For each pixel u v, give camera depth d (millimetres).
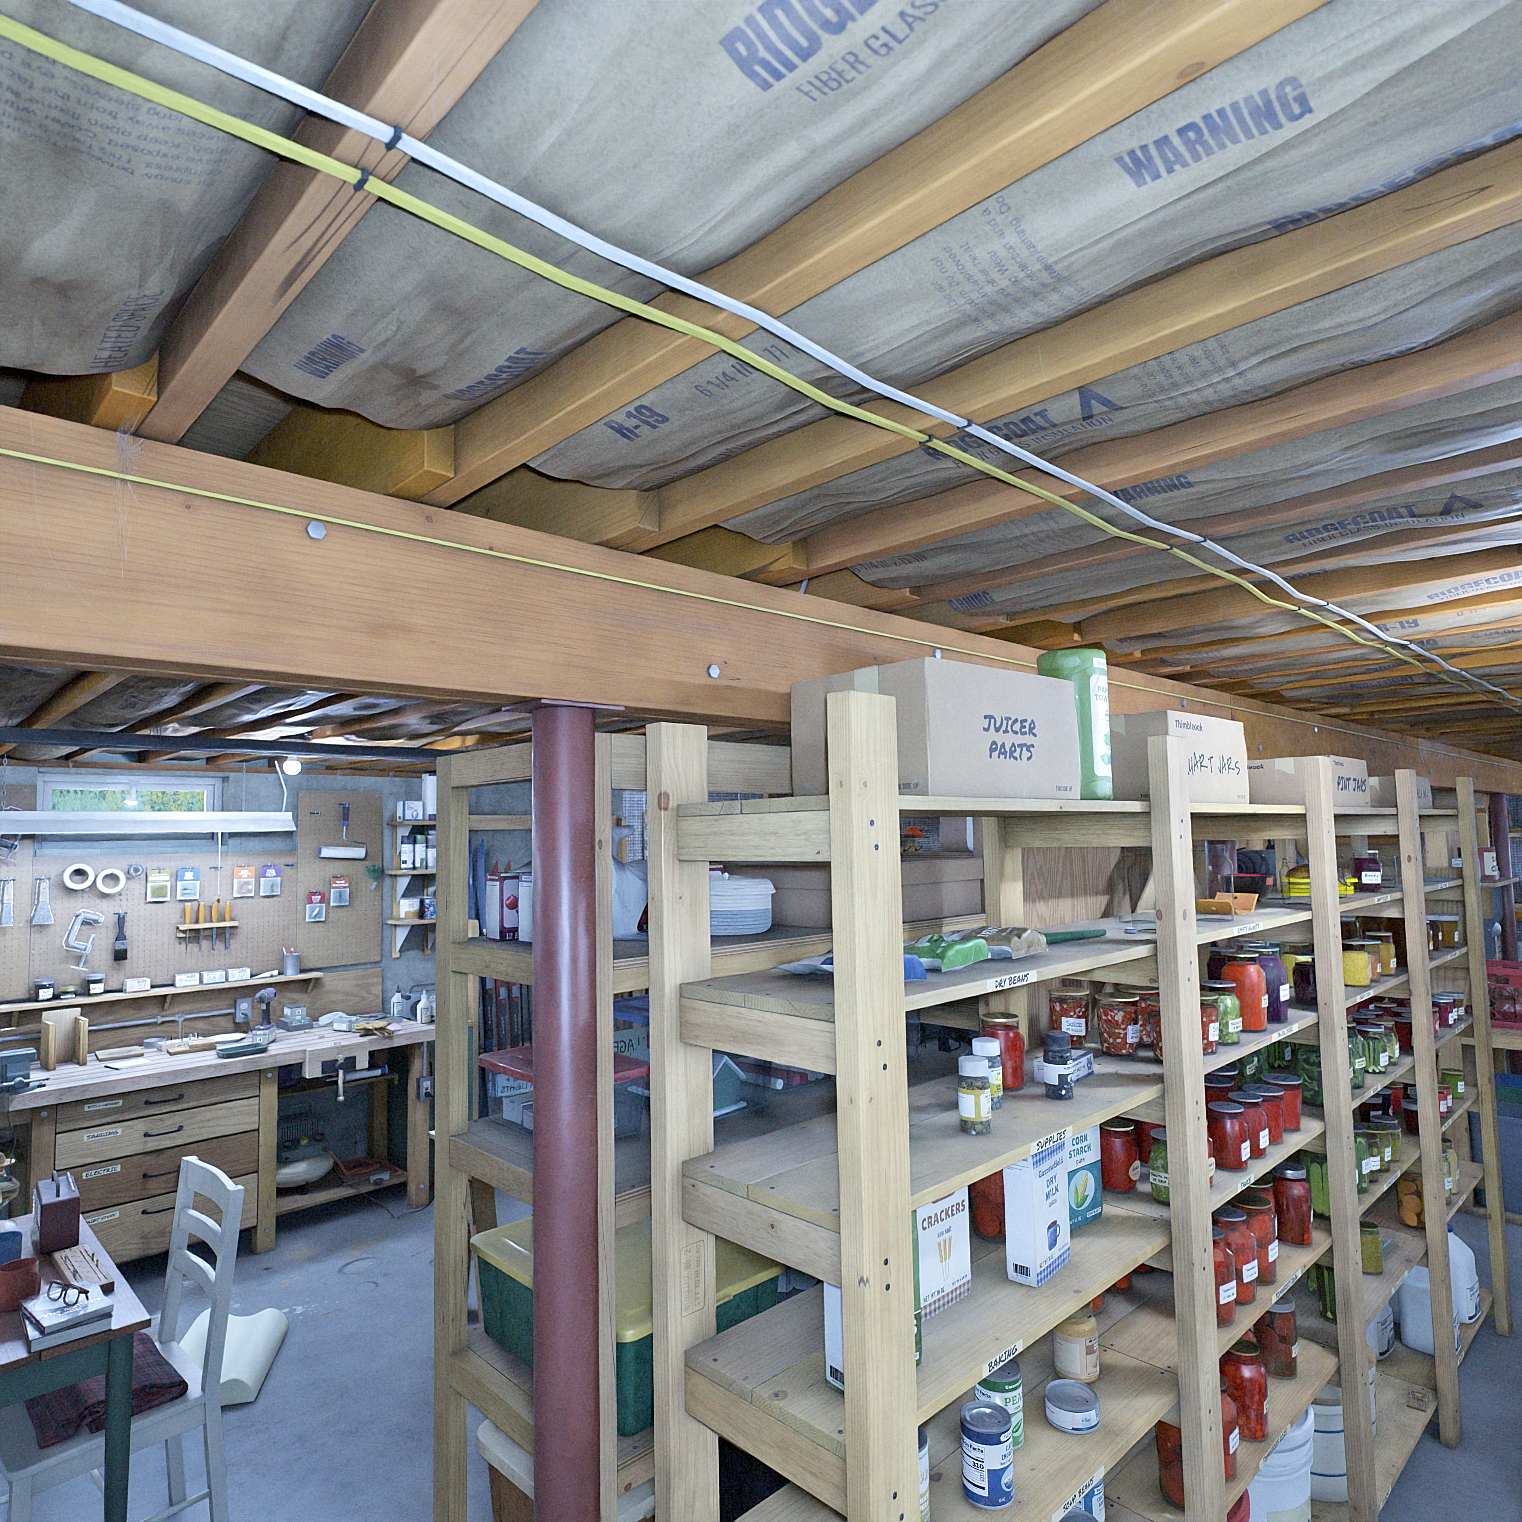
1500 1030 4465
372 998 5396
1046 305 794
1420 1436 2892
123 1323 2245
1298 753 3505
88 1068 4178
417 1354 3472
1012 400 959
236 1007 4870
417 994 5358
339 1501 2702
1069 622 2141
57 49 505
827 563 1530
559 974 1328
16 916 4318
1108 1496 1825
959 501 1351
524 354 886
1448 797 6763
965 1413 1454
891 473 1227
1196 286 817
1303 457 1125
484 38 516
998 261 737
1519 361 902
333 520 1123
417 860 5425
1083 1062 1775
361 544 1152
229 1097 4310
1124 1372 1746
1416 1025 2934
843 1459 1134
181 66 530
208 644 1030
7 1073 3692
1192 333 836
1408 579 1738
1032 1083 1746
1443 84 553
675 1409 1331
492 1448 1752
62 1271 2488
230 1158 4297
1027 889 2370
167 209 662
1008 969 1456
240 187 666
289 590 1091
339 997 5272
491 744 4329
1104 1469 1499
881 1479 1082
